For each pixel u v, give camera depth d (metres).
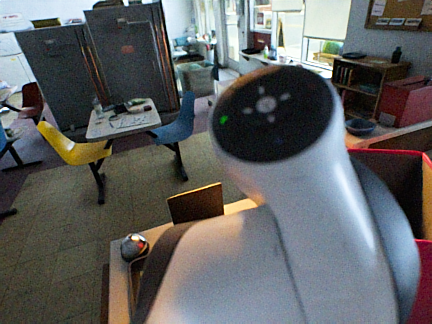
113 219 2.257
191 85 3.742
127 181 2.746
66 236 2.139
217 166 2.811
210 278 0.151
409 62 2.266
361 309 0.129
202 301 0.147
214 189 0.754
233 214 0.187
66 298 1.660
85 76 3.403
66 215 2.371
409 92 0.807
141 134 3.763
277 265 0.142
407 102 0.826
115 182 2.753
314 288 0.133
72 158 2.359
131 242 0.729
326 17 3.118
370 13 2.500
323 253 0.130
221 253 0.156
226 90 0.155
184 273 0.155
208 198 0.764
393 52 2.252
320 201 0.128
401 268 0.129
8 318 1.587
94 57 3.331
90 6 7.316
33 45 3.065
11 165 3.352
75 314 1.564
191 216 0.778
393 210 0.146
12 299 1.695
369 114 2.639
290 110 0.129
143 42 3.348
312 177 0.126
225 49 6.649
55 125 4.482
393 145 0.955
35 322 1.547
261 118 0.134
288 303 0.137
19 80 6.928
